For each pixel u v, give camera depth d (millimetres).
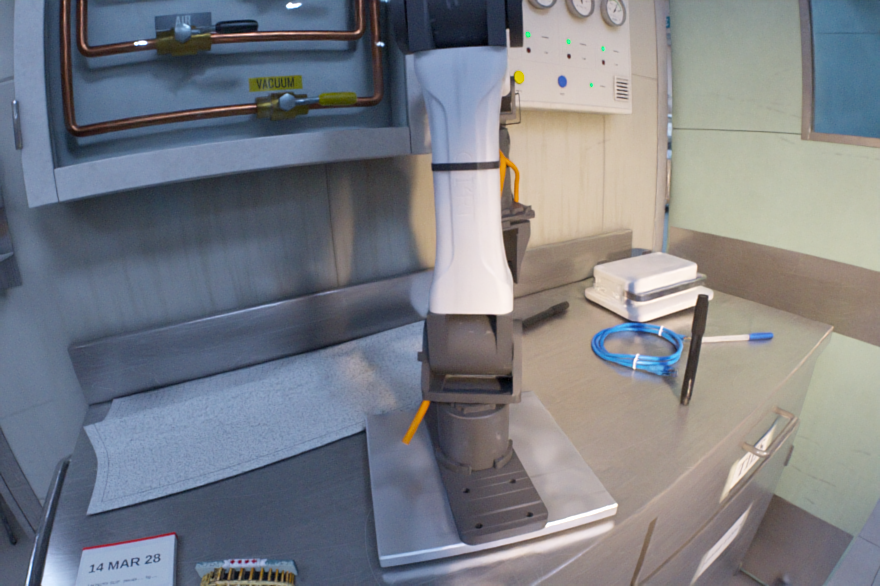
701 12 833
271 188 586
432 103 293
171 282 543
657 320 702
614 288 746
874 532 933
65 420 494
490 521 306
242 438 441
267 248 604
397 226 700
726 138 875
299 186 606
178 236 535
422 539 303
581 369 569
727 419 429
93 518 312
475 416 344
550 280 879
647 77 922
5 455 444
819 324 625
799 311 799
